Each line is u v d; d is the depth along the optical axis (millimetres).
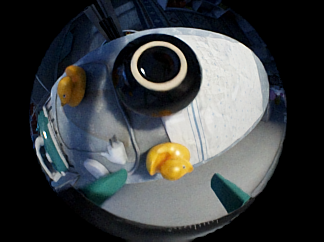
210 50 180
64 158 196
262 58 743
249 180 142
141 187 337
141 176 223
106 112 188
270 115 327
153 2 743
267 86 229
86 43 830
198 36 169
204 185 259
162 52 118
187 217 140
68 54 793
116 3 631
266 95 235
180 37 169
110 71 169
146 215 177
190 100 144
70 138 187
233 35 967
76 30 661
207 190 228
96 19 236
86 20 637
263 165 135
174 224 122
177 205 208
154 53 118
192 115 204
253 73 202
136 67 114
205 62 186
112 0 542
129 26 874
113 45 162
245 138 382
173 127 203
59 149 187
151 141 207
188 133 210
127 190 321
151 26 905
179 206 201
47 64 425
